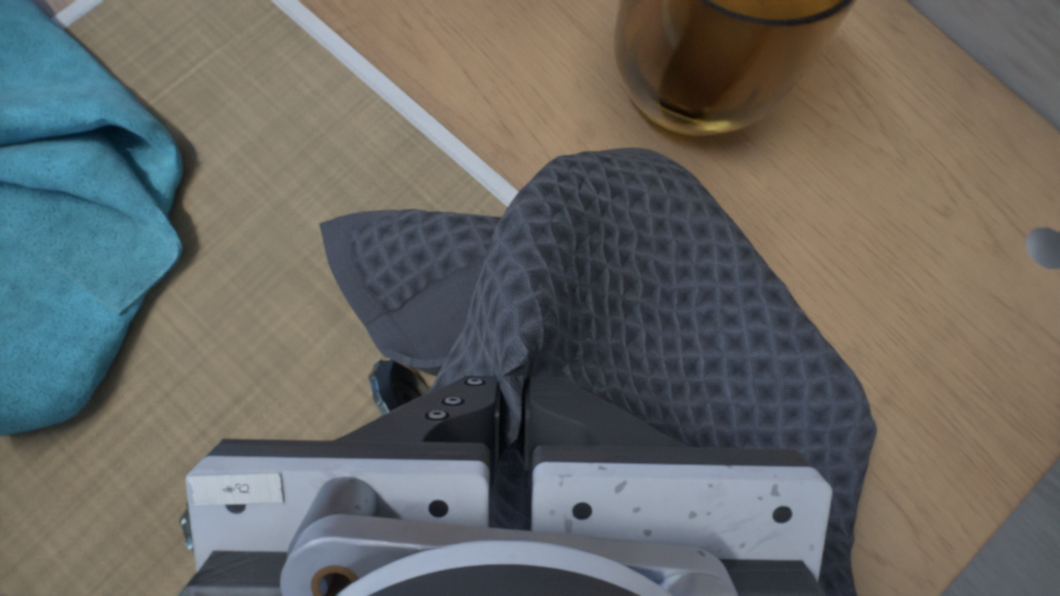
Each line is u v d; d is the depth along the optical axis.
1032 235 0.287
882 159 0.294
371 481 0.095
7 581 0.228
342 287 0.256
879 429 0.261
